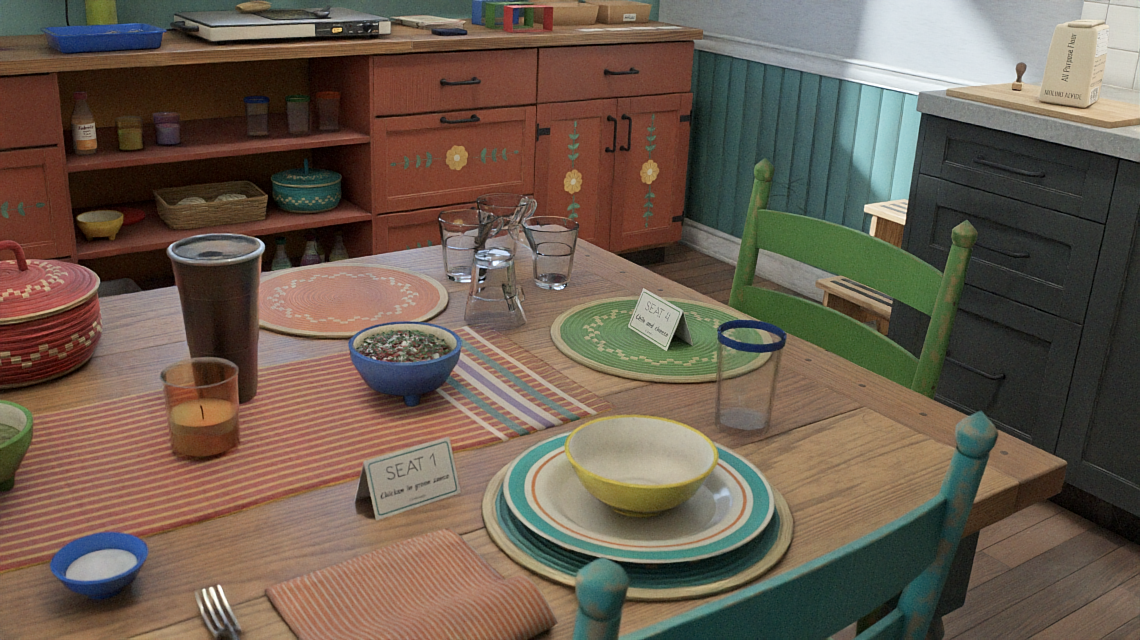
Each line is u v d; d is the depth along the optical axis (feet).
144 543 2.984
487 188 11.764
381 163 10.952
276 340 4.621
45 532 3.174
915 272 5.011
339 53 10.265
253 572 3.058
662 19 14.233
